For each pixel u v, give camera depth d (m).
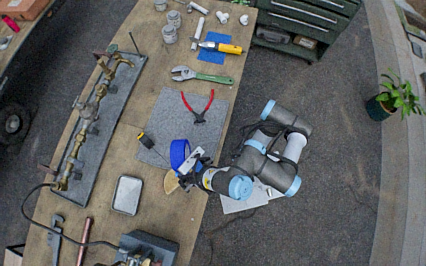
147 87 0.940
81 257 0.692
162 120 0.885
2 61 1.346
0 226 1.491
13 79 2.008
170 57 0.991
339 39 2.134
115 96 0.924
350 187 1.624
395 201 1.572
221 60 0.979
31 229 0.737
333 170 1.673
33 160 1.702
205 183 0.559
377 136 1.766
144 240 0.626
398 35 2.217
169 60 0.986
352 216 1.547
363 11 2.339
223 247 1.503
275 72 1.966
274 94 1.891
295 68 1.985
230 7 1.106
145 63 0.979
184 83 0.945
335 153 1.719
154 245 0.608
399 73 2.013
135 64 0.977
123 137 0.868
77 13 2.305
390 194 1.593
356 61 2.040
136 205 0.762
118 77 0.956
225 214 1.580
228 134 1.775
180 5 1.114
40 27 1.524
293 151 0.558
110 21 2.218
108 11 2.280
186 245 0.740
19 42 1.403
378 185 1.621
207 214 1.581
